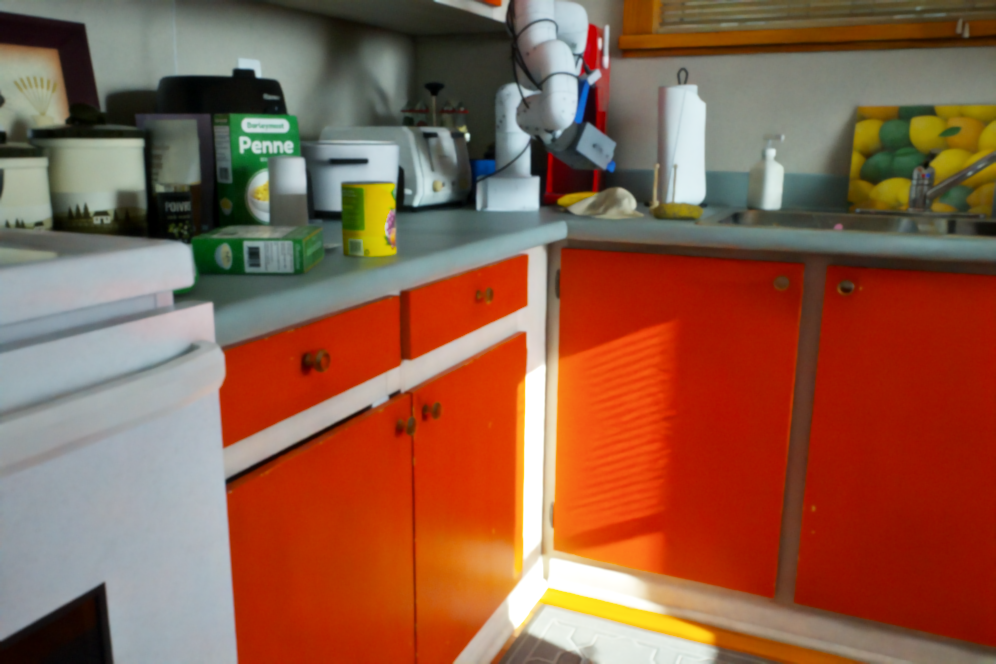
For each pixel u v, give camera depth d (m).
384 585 1.235
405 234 1.443
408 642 1.324
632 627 1.756
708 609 1.784
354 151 1.616
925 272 1.474
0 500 0.568
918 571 1.582
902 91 1.919
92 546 0.642
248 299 0.858
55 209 1.204
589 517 1.847
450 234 1.448
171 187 1.179
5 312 0.575
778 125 2.042
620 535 1.825
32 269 0.594
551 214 1.838
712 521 1.731
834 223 1.889
